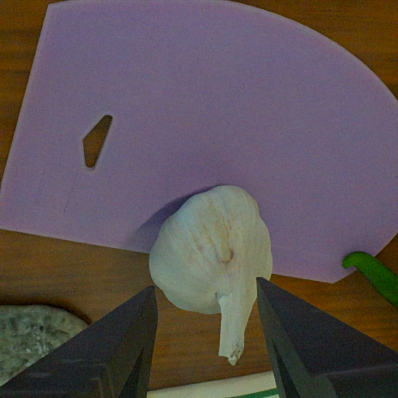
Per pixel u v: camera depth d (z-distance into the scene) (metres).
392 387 0.085
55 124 0.225
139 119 0.230
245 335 0.338
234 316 0.228
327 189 0.275
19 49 0.205
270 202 0.273
